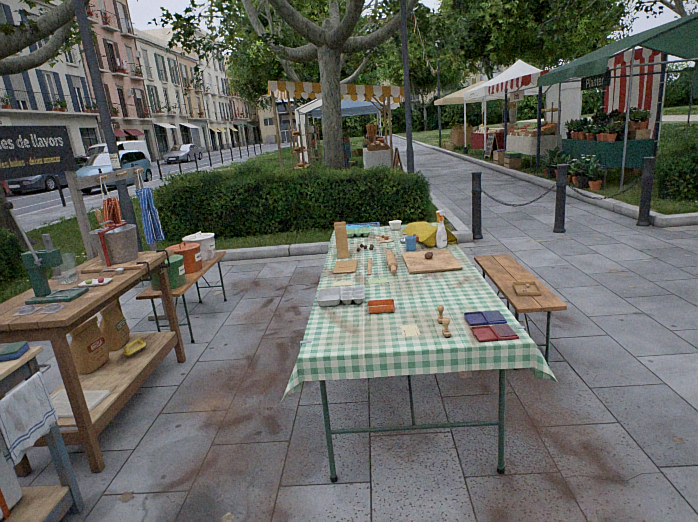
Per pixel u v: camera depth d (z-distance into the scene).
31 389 1.624
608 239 5.138
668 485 1.808
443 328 1.694
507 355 1.541
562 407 2.335
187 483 2.051
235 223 6.282
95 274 2.554
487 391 2.526
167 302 3.037
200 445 2.299
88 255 2.952
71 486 1.897
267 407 2.567
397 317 1.826
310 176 6.086
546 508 1.754
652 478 1.848
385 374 1.572
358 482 1.969
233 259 5.671
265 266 5.311
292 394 2.672
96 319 2.707
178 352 3.148
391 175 6.144
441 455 2.080
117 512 1.924
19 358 1.672
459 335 1.628
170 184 6.298
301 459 2.136
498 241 5.461
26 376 1.712
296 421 2.420
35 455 2.338
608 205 6.536
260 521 1.814
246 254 5.646
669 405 2.276
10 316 2.003
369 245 2.955
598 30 37.447
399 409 2.441
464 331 1.655
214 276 5.105
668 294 3.561
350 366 1.568
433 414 2.374
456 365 1.558
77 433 2.110
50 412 1.708
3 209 6.825
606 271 4.168
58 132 2.681
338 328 1.775
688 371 2.543
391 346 1.593
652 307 3.363
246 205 6.246
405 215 6.193
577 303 3.548
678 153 6.350
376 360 1.560
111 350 2.876
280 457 2.162
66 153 2.739
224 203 6.220
